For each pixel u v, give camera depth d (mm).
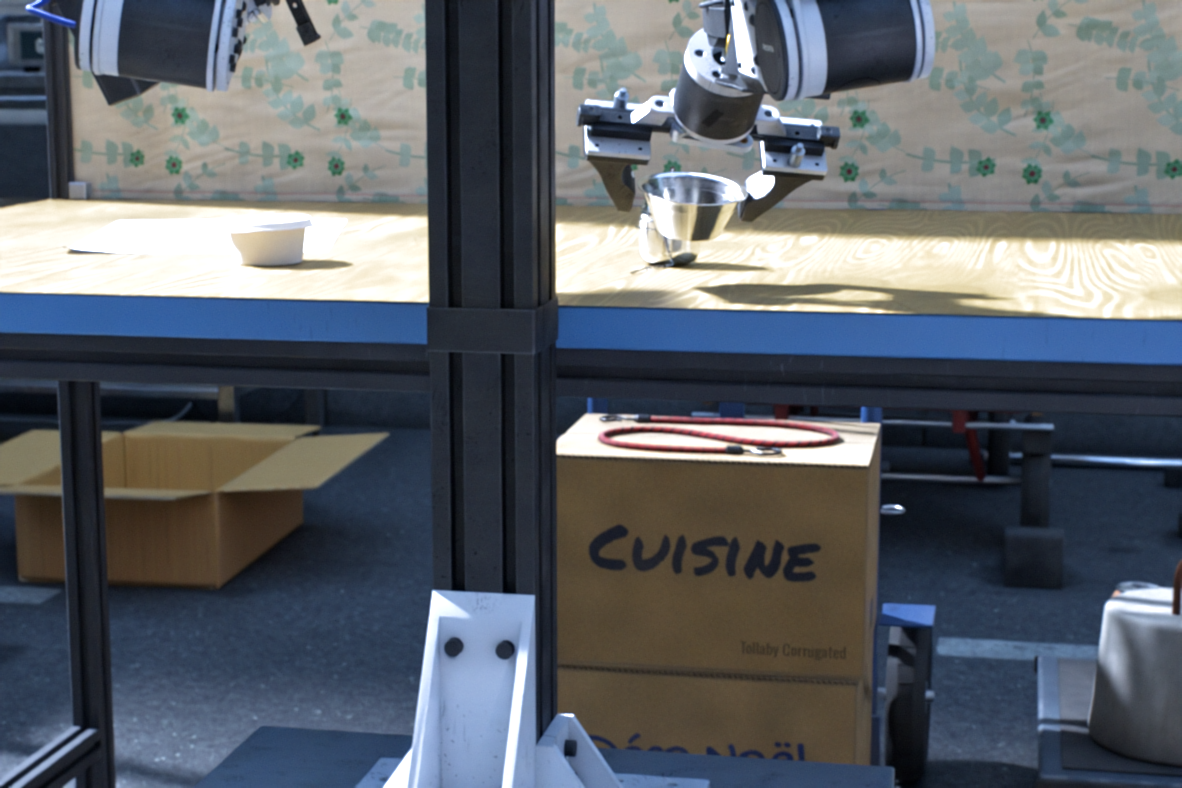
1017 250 1701
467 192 1187
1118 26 2026
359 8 2174
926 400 1339
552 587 1267
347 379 1416
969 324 1316
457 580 1236
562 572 2409
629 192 1461
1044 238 1799
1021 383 1333
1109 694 2443
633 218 2003
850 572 2346
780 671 2380
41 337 1457
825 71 1103
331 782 1404
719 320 1348
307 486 3675
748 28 1170
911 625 2627
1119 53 2029
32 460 3966
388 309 1392
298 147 2213
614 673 2417
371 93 2185
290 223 1595
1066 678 2720
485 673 1224
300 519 4202
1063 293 1421
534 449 1205
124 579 3751
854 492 2330
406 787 1254
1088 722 2513
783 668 2378
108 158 2261
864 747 2520
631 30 2122
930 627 2623
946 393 1336
